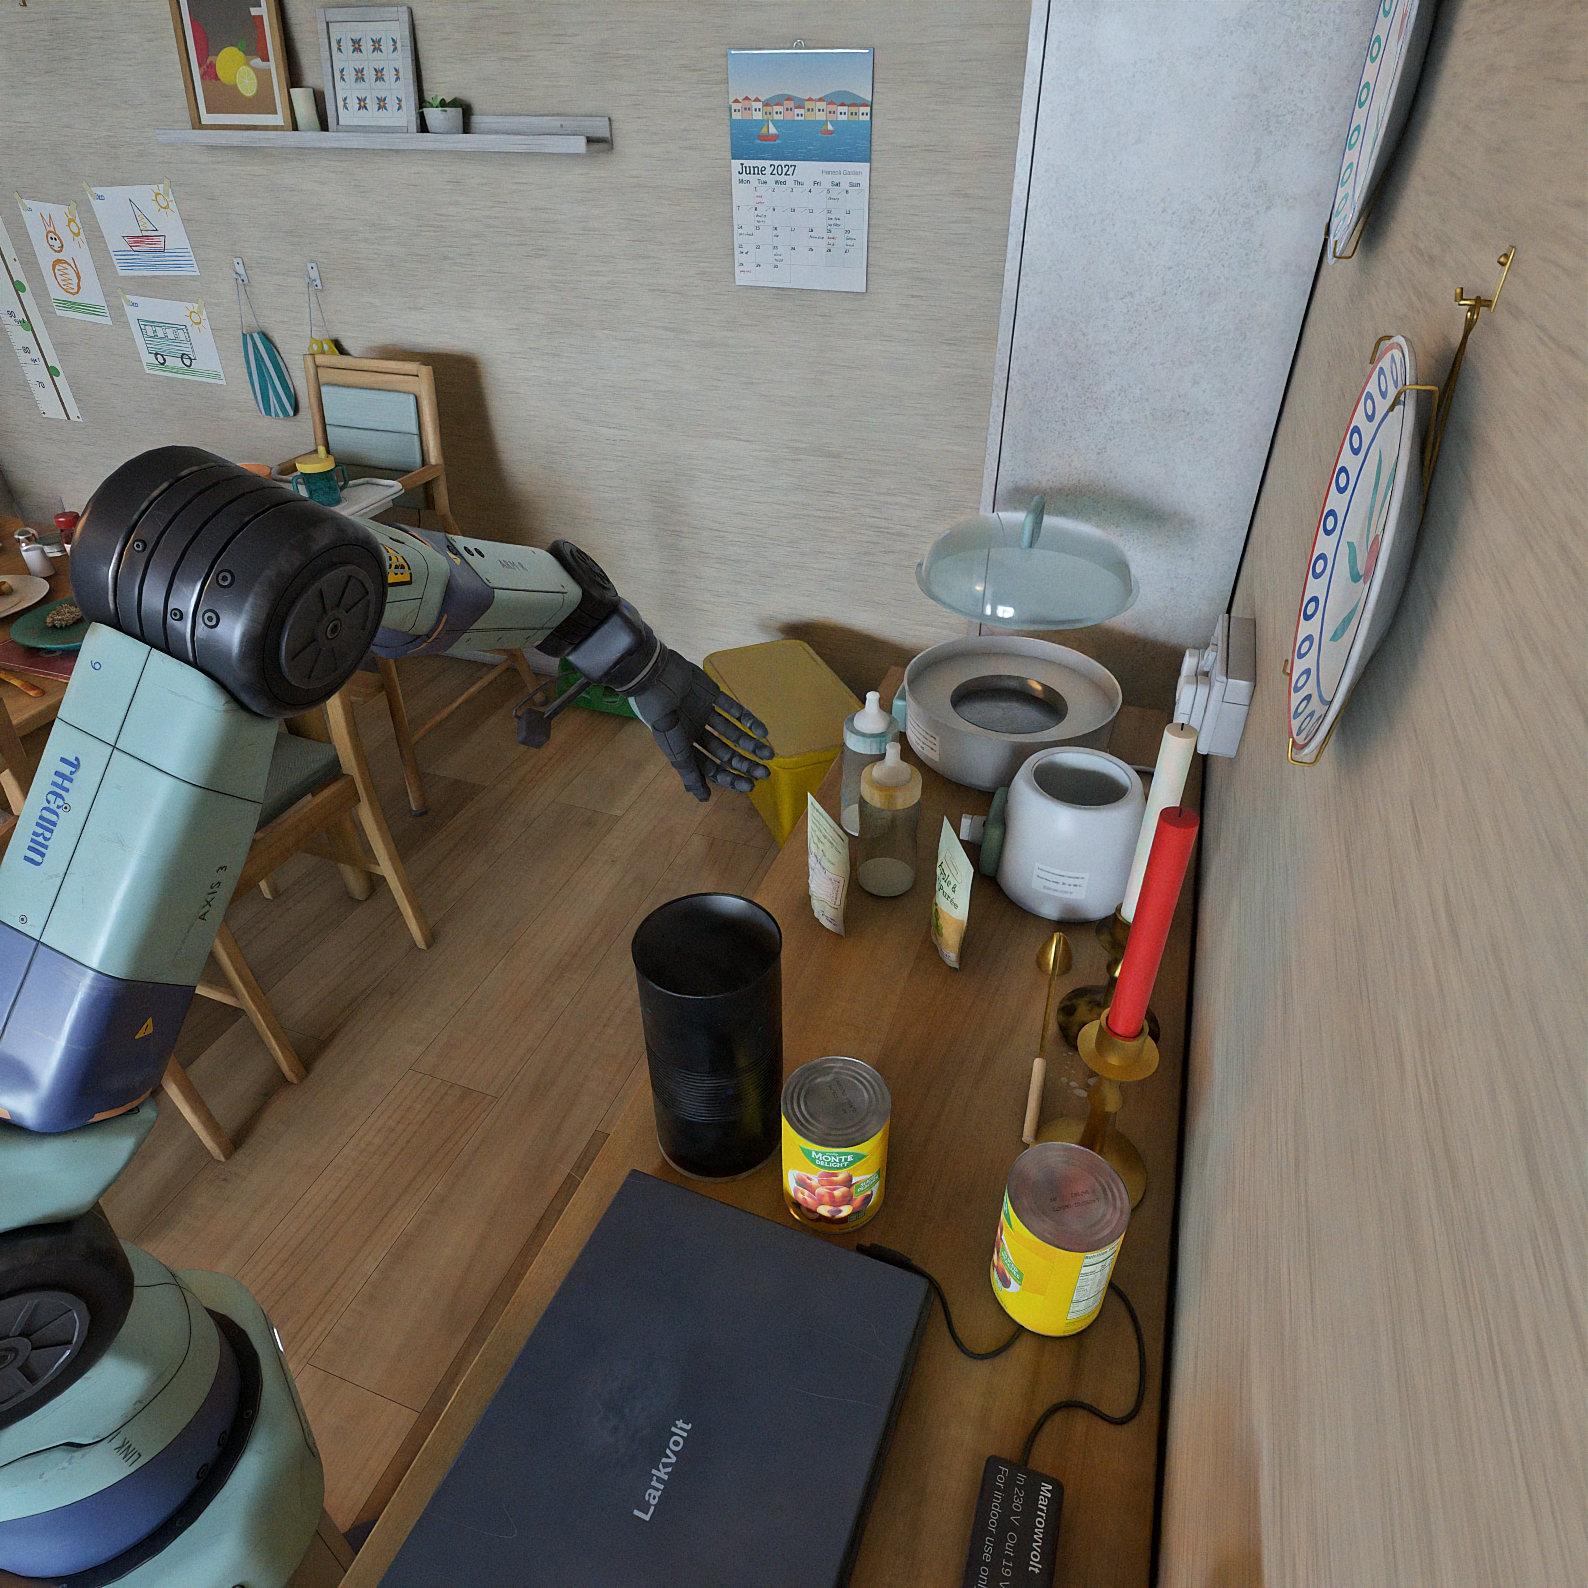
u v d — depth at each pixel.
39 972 0.458
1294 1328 0.407
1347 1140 0.389
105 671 0.445
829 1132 0.676
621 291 2.338
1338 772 0.530
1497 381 0.398
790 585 2.607
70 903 0.454
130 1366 0.548
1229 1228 0.565
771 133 2.048
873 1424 0.597
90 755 0.449
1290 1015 0.525
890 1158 0.774
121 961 0.460
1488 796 0.319
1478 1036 0.290
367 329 2.623
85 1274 0.499
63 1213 0.492
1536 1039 0.255
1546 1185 0.236
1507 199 0.436
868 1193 0.709
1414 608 0.449
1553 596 0.301
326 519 0.449
